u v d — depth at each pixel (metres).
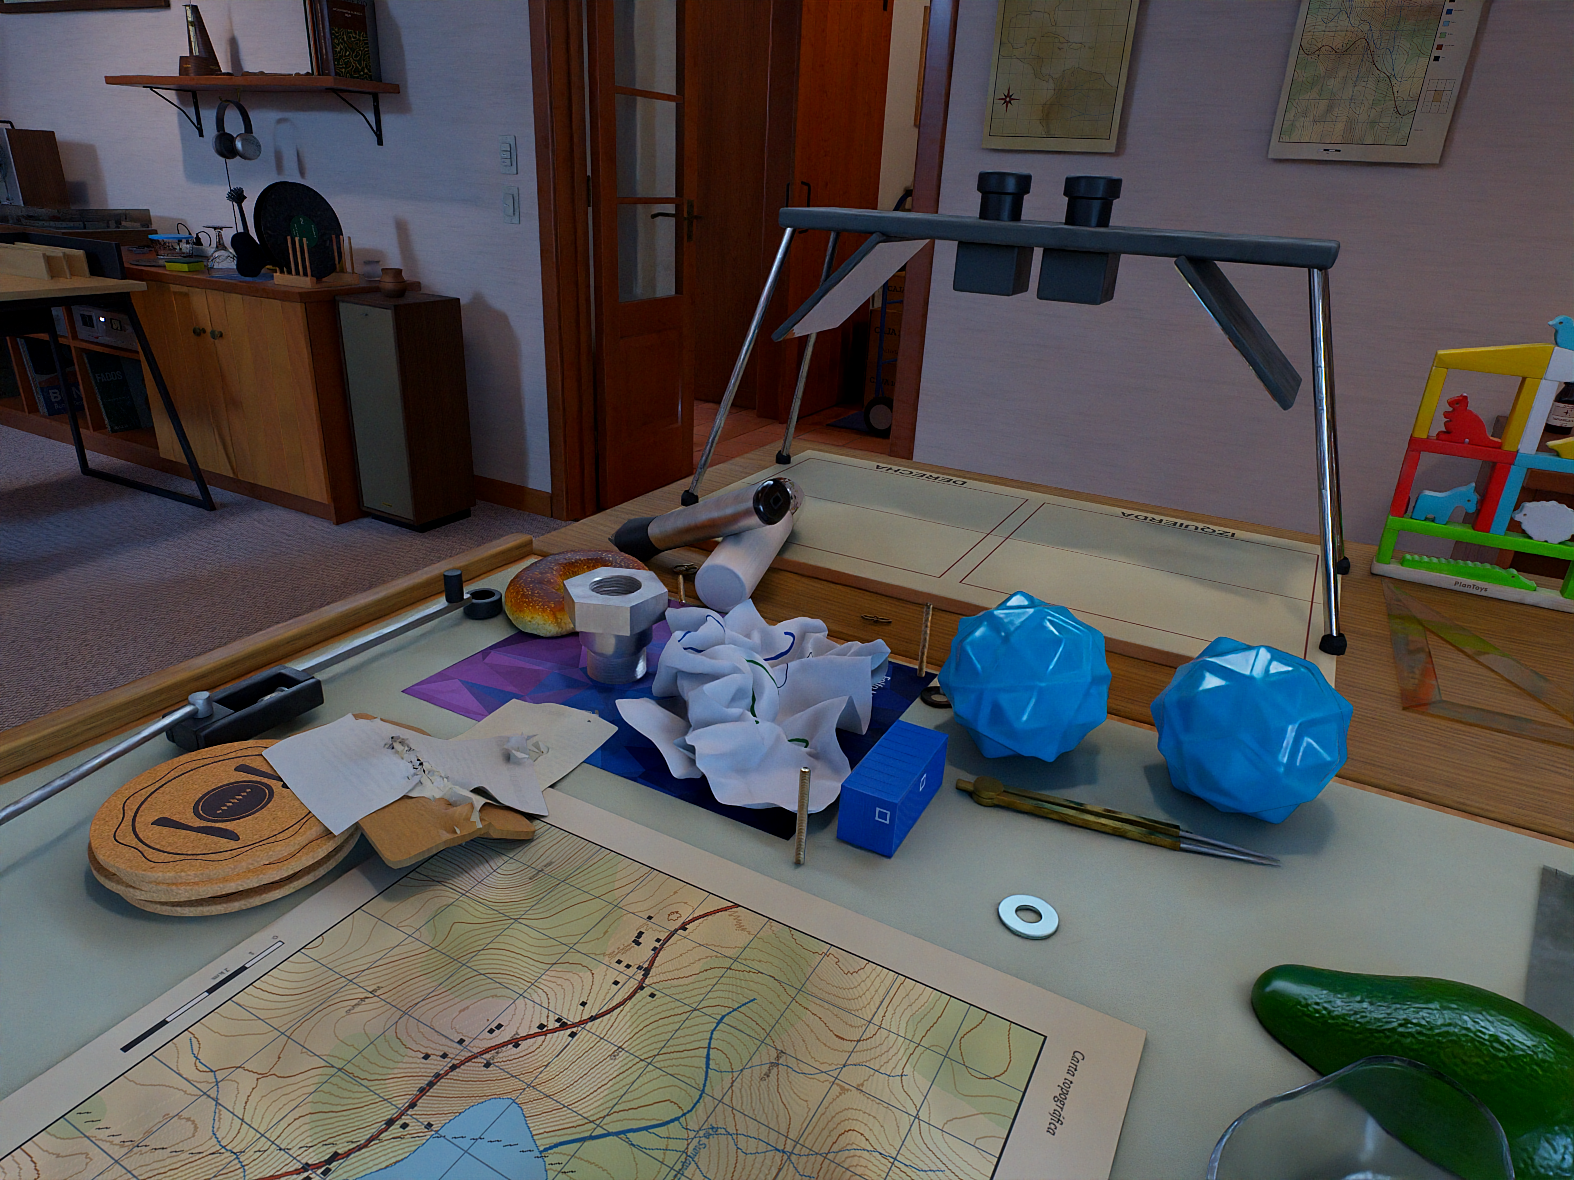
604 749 0.522
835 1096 0.329
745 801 0.479
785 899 0.417
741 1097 0.327
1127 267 2.368
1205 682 0.471
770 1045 0.347
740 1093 0.329
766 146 4.664
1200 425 2.402
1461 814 0.508
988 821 0.480
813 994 0.370
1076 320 2.464
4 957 0.372
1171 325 2.362
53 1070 0.324
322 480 3.297
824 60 4.522
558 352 3.288
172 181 3.996
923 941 0.398
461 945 0.384
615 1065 0.336
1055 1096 0.333
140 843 0.403
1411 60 1.960
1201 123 2.199
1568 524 0.749
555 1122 0.315
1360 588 0.793
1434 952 0.410
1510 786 0.531
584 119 3.132
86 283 3.128
